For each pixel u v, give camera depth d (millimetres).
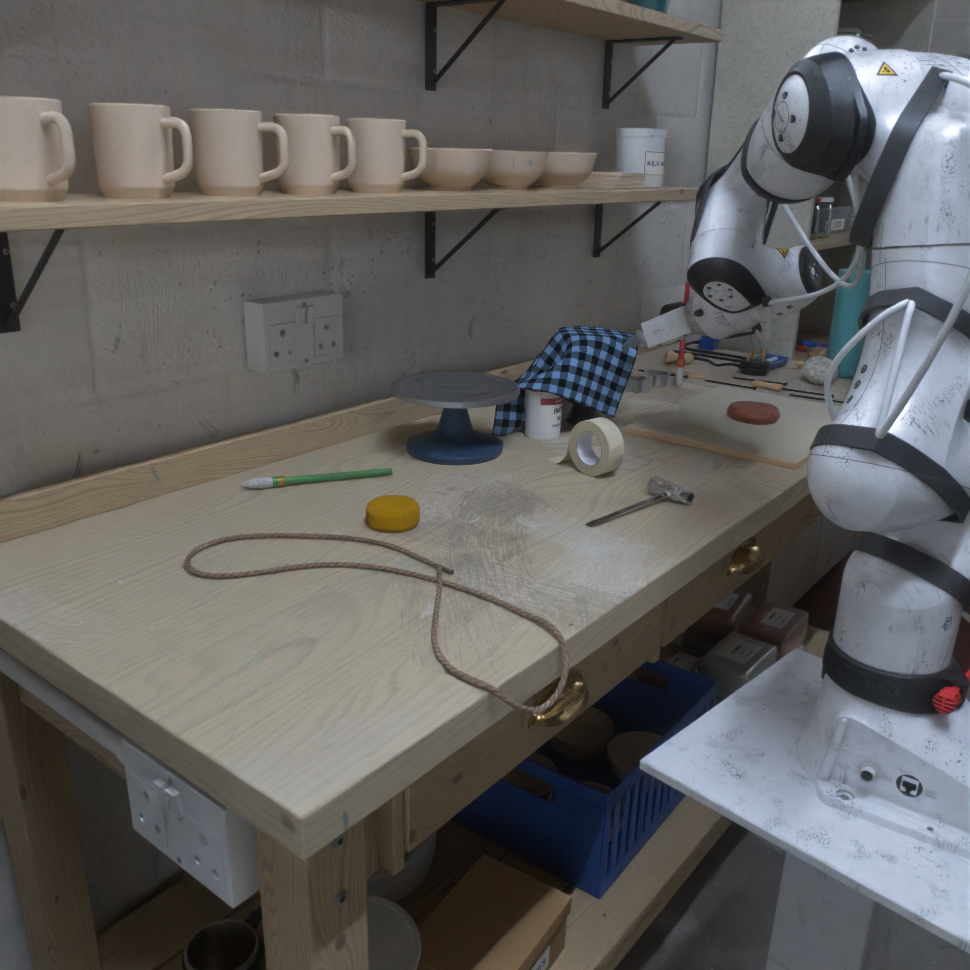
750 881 1753
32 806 1107
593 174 1719
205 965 1200
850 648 883
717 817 1570
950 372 763
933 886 791
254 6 1210
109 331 1155
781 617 1951
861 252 986
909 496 758
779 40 2108
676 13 2042
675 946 1603
